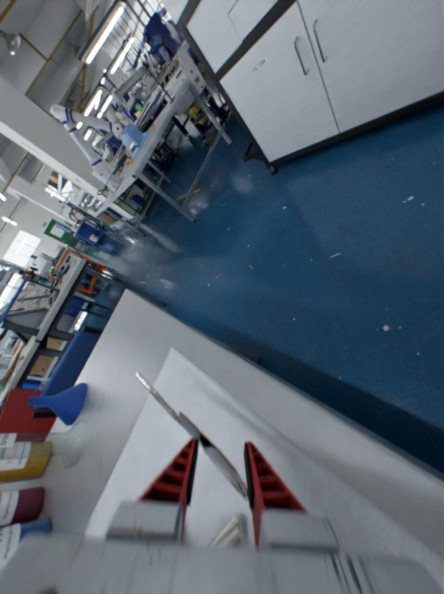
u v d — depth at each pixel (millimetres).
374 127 1248
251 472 111
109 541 64
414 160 1004
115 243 5755
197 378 289
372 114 1114
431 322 733
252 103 1331
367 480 141
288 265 1275
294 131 1378
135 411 364
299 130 1358
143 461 298
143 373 397
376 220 1013
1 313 1596
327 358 916
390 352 777
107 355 565
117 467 335
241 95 1315
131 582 55
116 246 5469
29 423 864
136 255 3761
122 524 74
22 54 5835
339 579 58
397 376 737
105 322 3414
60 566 58
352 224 1092
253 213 1756
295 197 1478
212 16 1038
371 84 1008
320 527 76
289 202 1500
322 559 62
